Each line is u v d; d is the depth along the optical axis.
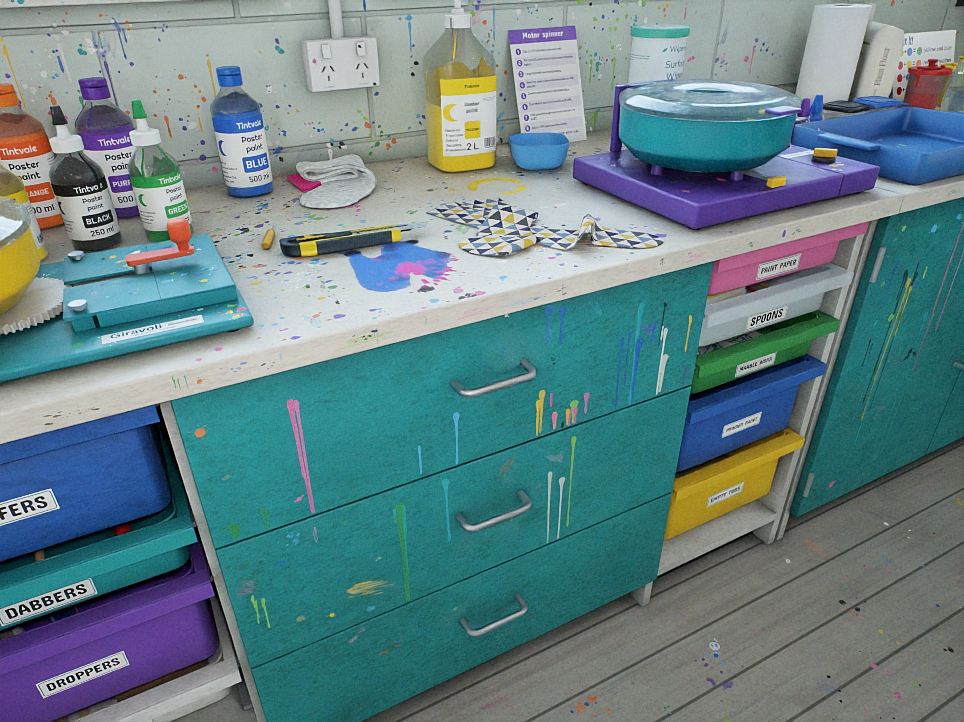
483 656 1.089
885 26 1.461
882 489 1.567
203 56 1.031
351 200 1.011
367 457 0.790
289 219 0.963
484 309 0.743
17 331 0.644
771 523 1.400
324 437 0.748
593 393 0.924
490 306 0.745
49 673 0.753
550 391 0.882
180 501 0.761
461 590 0.985
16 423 0.568
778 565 1.379
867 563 1.379
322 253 0.841
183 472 0.707
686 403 1.034
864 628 1.247
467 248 0.850
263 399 0.691
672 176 0.977
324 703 0.957
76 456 0.655
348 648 0.928
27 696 0.754
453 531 0.919
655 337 0.931
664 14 1.372
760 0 1.468
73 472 0.661
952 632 1.237
